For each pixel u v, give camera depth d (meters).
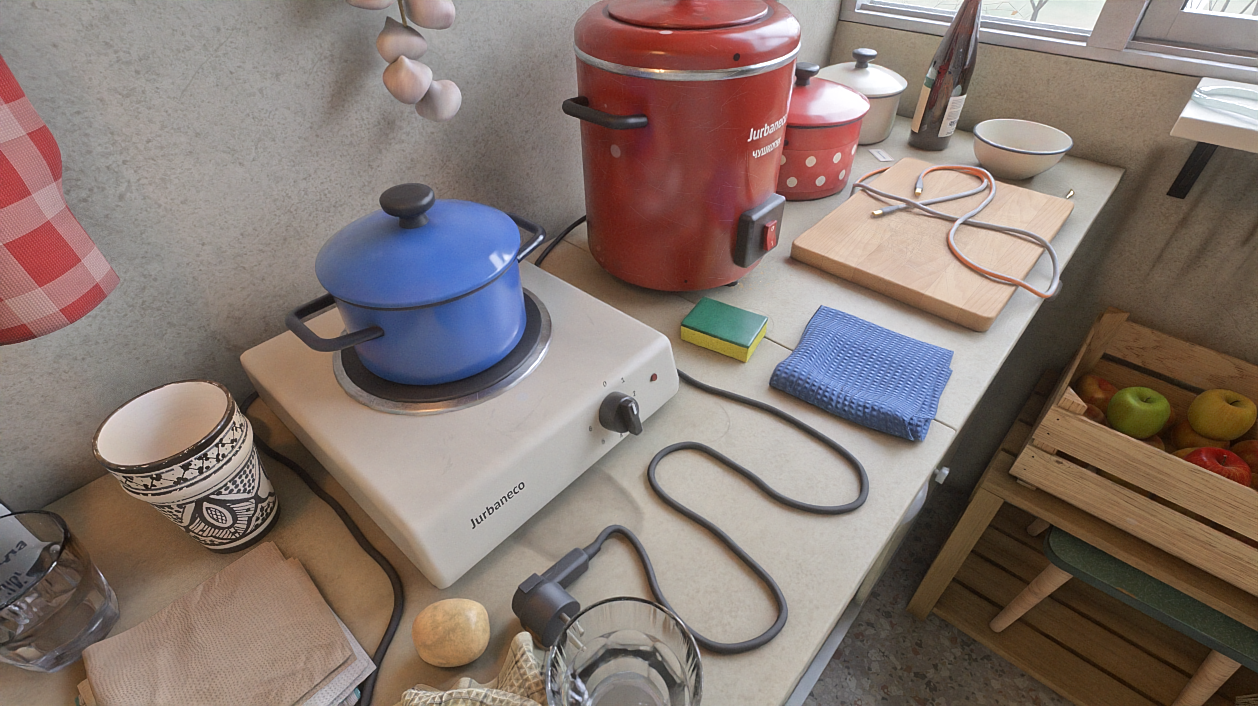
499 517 0.452
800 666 0.407
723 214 0.637
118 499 0.518
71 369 0.488
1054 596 1.258
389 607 0.442
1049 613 1.229
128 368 0.519
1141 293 1.064
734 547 0.468
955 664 1.224
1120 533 0.927
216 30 0.463
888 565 1.300
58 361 0.480
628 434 0.565
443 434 0.466
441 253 0.453
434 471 0.439
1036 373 1.260
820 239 0.784
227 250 0.537
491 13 0.627
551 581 0.430
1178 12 0.903
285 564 0.459
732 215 0.643
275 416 0.590
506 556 0.472
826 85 0.884
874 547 0.473
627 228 0.661
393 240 0.459
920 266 0.732
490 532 0.448
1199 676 0.984
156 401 0.445
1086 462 0.948
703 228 0.642
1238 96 0.812
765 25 0.553
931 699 1.176
